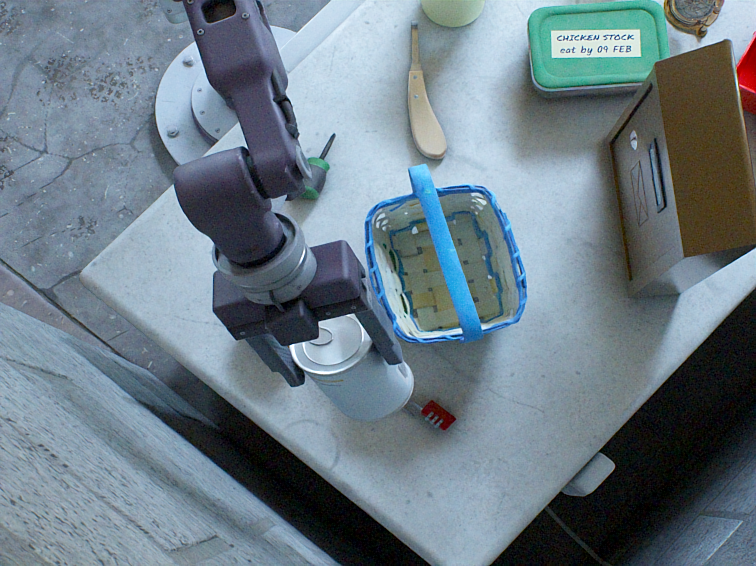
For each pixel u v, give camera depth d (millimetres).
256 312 977
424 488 1444
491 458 1450
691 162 1208
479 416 1459
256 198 869
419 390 1465
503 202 1505
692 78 1213
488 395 1463
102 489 756
